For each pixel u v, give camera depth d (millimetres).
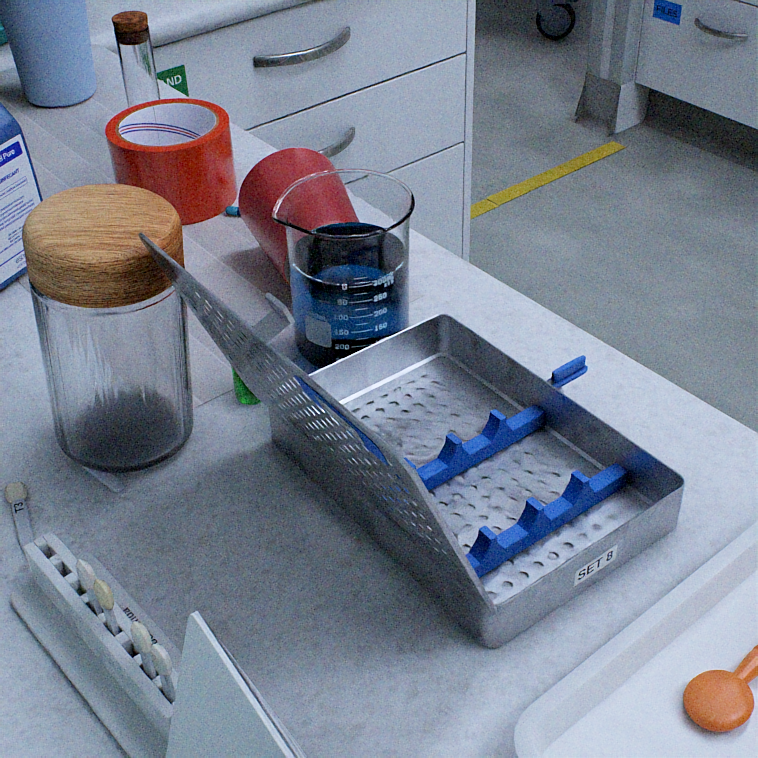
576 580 548
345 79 1479
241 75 1369
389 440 656
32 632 551
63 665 528
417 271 806
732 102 2674
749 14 2537
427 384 698
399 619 551
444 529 438
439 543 488
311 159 788
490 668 526
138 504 621
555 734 487
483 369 694
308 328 689
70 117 1033
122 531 605
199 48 1312
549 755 483
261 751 371
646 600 556
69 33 1011
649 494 607
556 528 594
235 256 828
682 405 676
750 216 2584
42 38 1002
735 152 2810
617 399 683
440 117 1630
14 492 624
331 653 535
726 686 498
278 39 1379
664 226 2559
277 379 509
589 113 2991
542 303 2322
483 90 3196
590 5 3726
